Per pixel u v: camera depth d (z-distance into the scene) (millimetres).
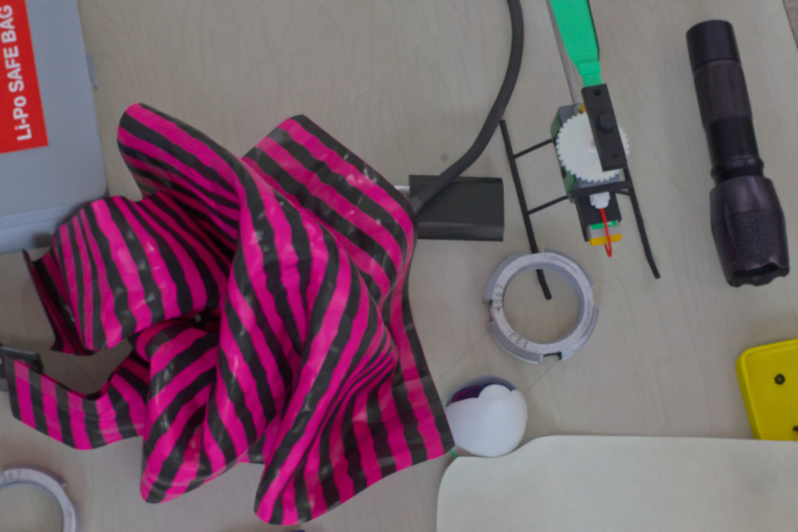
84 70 883
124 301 830
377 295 869
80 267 853
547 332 929
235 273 811
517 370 921
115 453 886
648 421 920
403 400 895
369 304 835
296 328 848
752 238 915
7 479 865
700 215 958
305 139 935
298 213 820
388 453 855
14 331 899
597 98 878
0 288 905
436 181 922
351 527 888
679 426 921
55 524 872
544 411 916
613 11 989
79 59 885
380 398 901
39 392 849
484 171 952
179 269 845
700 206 959
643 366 929
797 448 907
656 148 967
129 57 950
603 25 986
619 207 954
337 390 835
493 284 920
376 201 895
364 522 889
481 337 924
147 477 848
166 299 841
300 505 854
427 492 897
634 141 967
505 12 982
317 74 959
